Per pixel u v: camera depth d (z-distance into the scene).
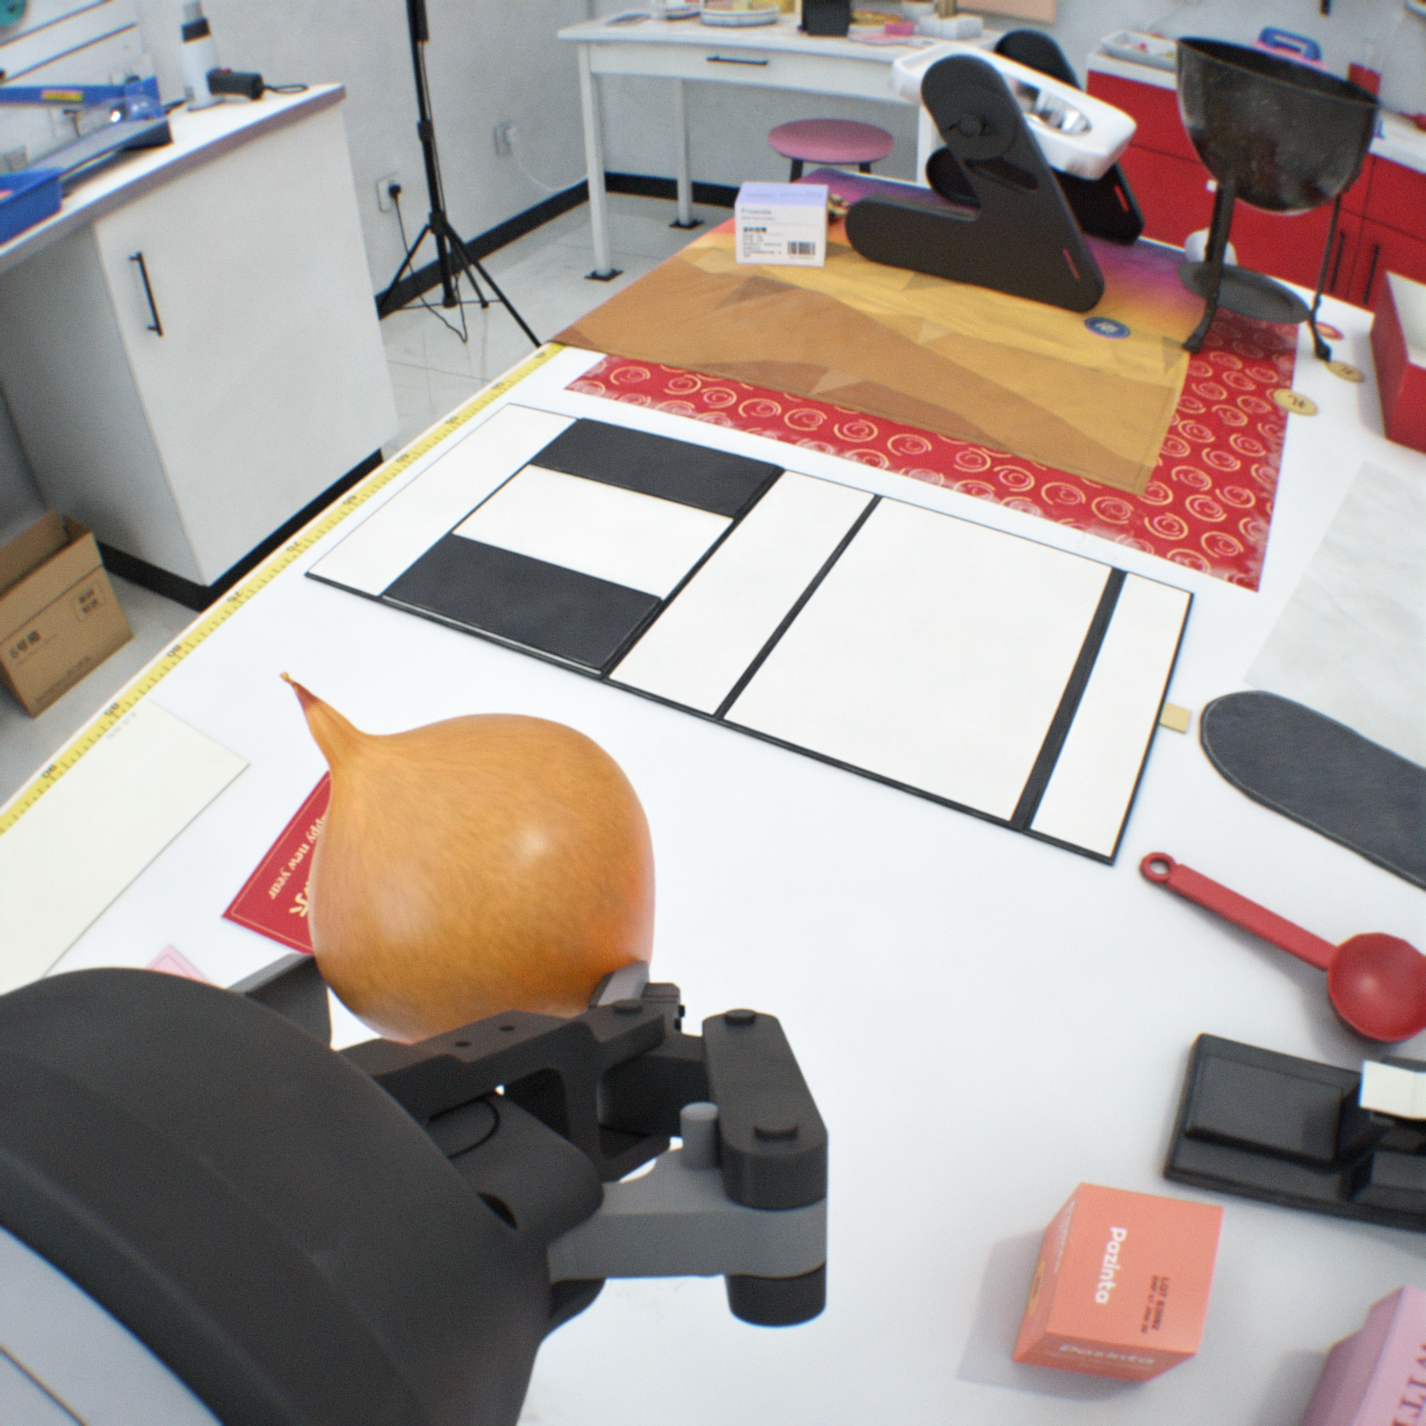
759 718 0.507
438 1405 0.071
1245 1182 0.332
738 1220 0.118
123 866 0.457
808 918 0.435
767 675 0.526
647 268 2.920
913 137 2.803
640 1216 0.117
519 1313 0.096
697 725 0.509
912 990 0.410
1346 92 0.645
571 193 3.278
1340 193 0.655
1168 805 0.466
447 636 0.557
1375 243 1.874
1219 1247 0.326
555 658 0.537
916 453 0.660
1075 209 0.937
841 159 2.422
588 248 3.053
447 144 2.702
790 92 2.874
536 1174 0.115
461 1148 0.121
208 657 0.555
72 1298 0.054
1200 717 0.500
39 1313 0.050
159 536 1.827
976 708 0.507
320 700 0.202
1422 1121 0.335
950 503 0.624
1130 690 0.512
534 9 2.723
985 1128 0.369
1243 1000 0.396
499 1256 0.096
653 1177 0.128
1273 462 0.660
